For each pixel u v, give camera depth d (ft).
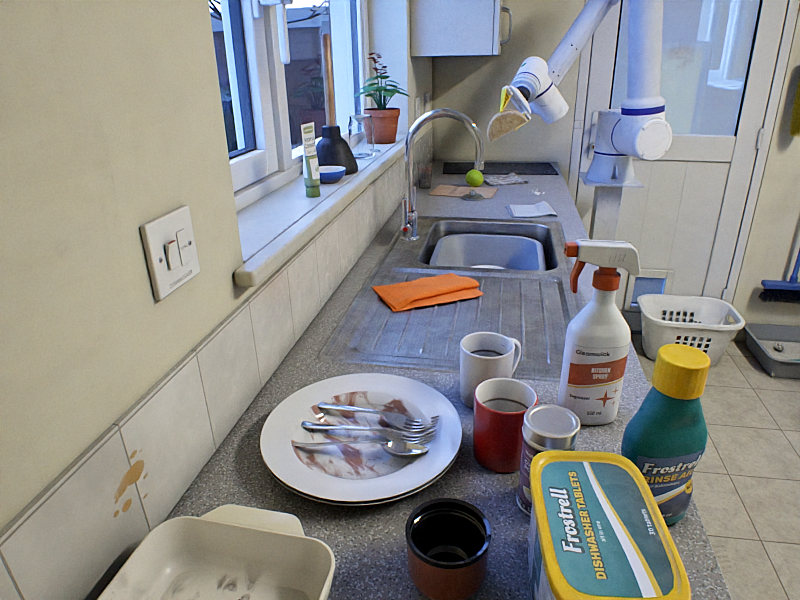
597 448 2.371
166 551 1.801
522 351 3.175
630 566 1.374
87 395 1.636
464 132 8.758
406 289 3.966
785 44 7.389
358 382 2.732
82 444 1.623
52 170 1.452
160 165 1.926
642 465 1.819
